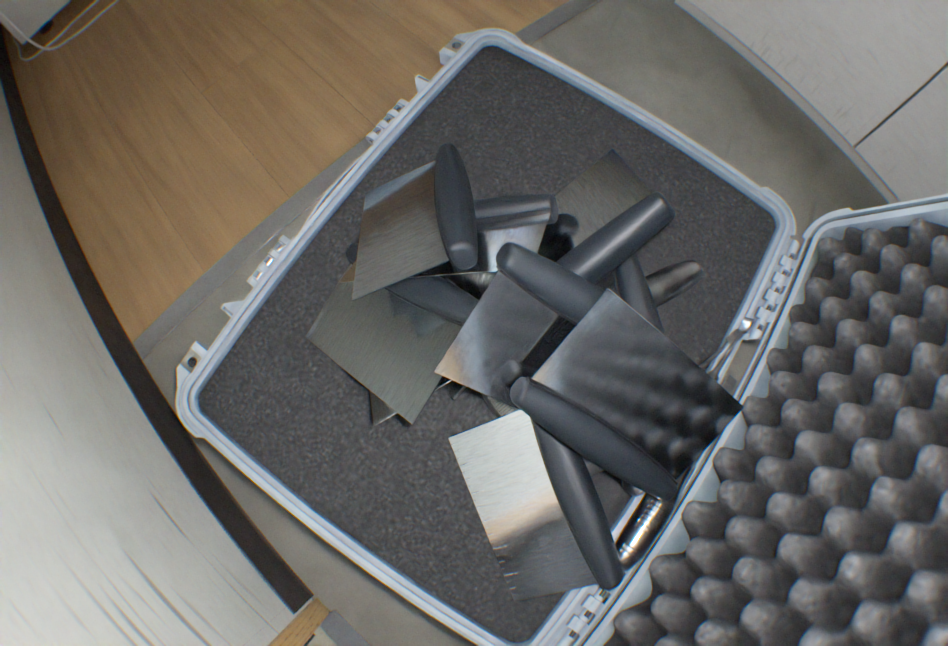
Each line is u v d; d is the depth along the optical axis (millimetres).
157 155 652
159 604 305
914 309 294
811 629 209
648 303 378
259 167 641
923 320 271
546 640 360
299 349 428
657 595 349
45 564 232
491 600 378
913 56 398
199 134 657
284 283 442
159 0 738
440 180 386
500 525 384
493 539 387
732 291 435
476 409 415
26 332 382
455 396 399
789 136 648
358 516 395
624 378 325
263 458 406
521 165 465
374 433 411
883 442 250
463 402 416
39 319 419
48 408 348
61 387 387
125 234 624
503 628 372
